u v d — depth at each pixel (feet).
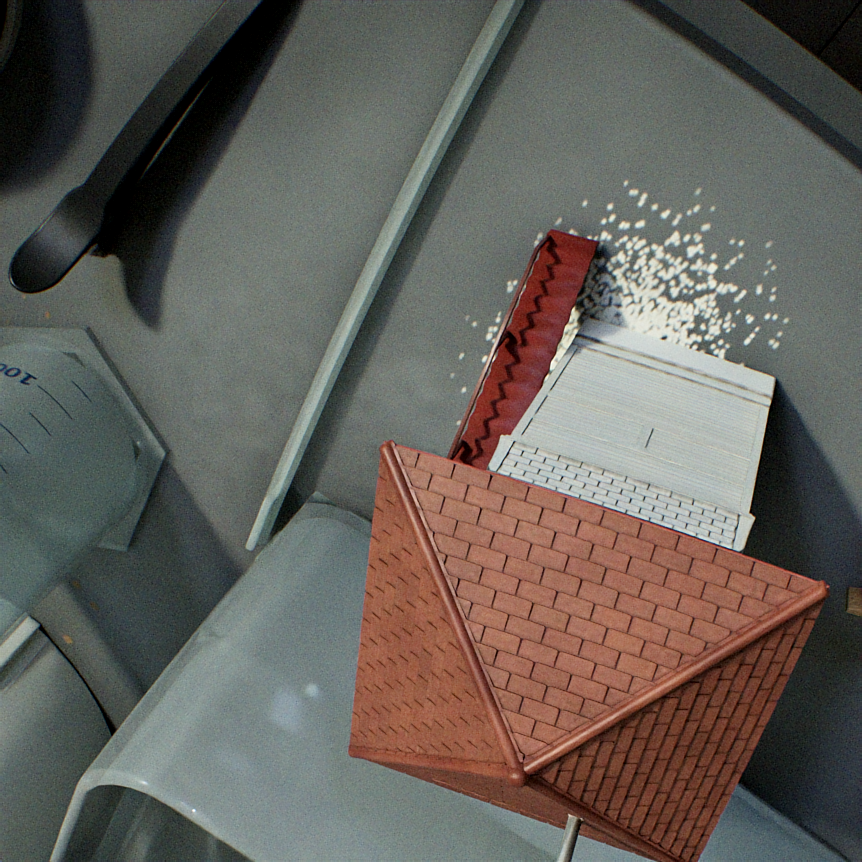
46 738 1.307
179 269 0.913
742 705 0.592
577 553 0.557
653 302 0.810
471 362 0.900
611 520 0.550
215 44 0.708
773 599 0.543
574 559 0.557
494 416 0.760
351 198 0.820
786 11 2.785
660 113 0.698
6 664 1.269
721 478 0.684
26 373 0.950
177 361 0.987
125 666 1.329
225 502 1.093
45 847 1.324
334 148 0.791
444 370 0.913
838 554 0.913
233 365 0.972
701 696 0.575
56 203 0.892
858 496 0.868
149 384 1.016
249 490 1.073
